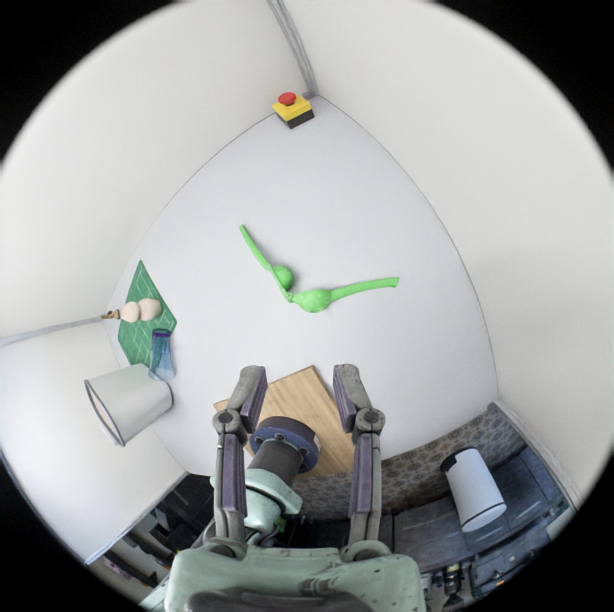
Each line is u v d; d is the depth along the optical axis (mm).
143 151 229
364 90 171
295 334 388
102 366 562
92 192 205
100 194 230
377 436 58
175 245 442
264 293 393
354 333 359
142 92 94
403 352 340
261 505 201
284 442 359
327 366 381
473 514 409
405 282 323
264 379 100
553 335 101
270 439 367
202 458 568
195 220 415
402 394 350
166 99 146
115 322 603
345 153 309
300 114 283
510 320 198
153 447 593
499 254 174
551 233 69
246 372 94
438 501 903
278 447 341
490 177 115
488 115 55
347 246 340
